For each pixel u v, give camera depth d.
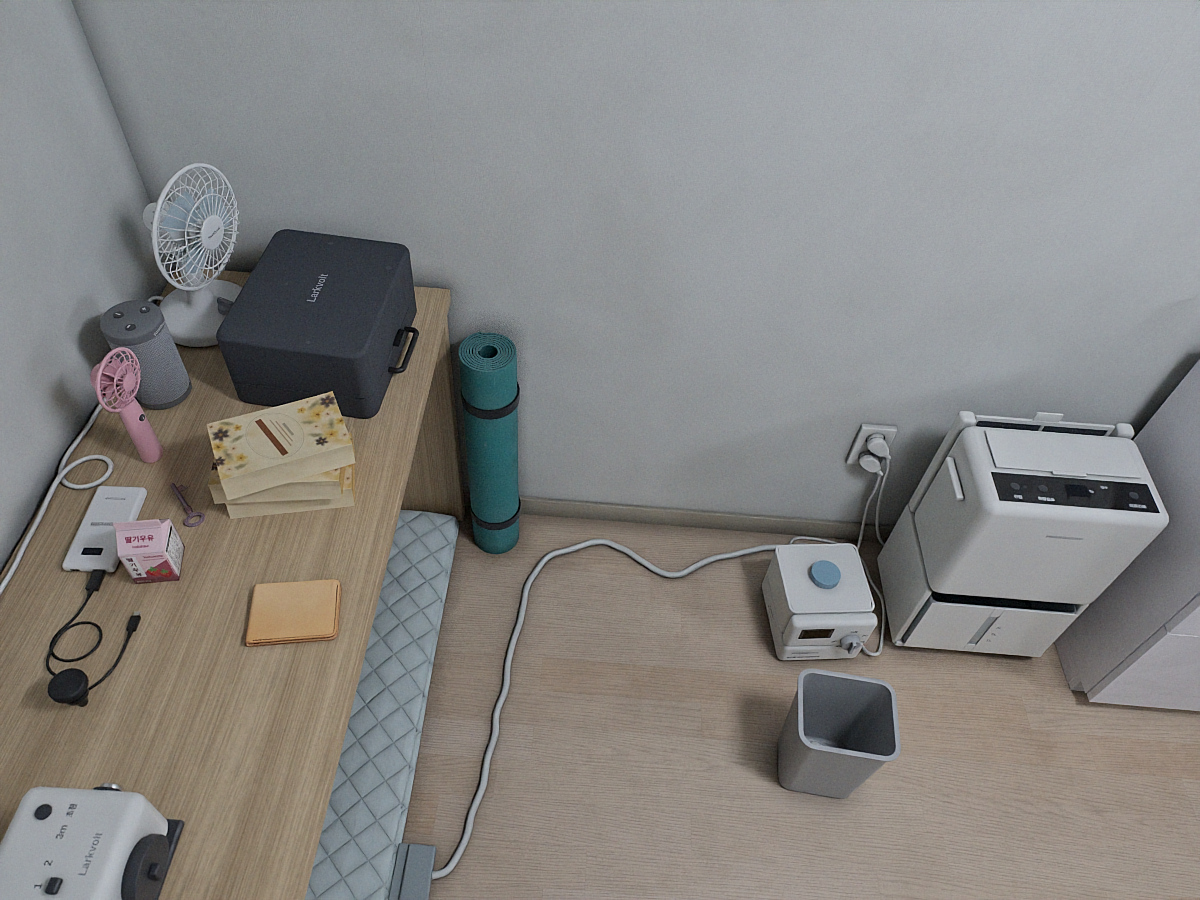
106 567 1.209
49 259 1.281
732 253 1.561
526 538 2.134
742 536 2.175
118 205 1.449
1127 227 1.481
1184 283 1.561
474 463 1.857
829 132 1.378
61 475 1.303
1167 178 1.410
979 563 1.692
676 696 1.897
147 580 1.205
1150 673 1.780
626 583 2.070
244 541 1.264
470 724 1.832
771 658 1.968
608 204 1.498
